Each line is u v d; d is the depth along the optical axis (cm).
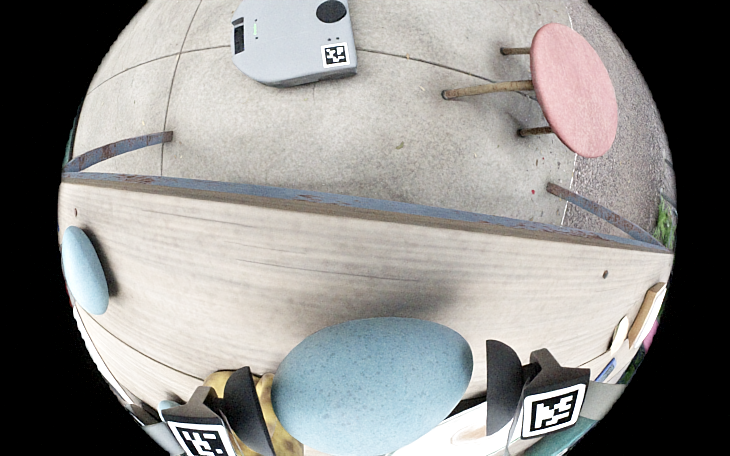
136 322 15.3
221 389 14.5
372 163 87.5
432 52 78.1
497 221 20.0
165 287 14.6
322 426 7.0
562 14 71.1
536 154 90.9
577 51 37.0
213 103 76.6
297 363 8.6
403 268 15.4
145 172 79.7
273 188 19.1
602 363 24.7
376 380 7.6
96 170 74.4
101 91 61.9
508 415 6.4
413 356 8.3
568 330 19.2
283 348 16.4
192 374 17.1
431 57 78.7
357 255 14.9
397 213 16.3
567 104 40.7
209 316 15.4
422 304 16.2
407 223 14.9
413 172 89.4
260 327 15.8
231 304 15.2
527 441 30.1
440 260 15.4
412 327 9.5
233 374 8.0
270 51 60.3
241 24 60.1
